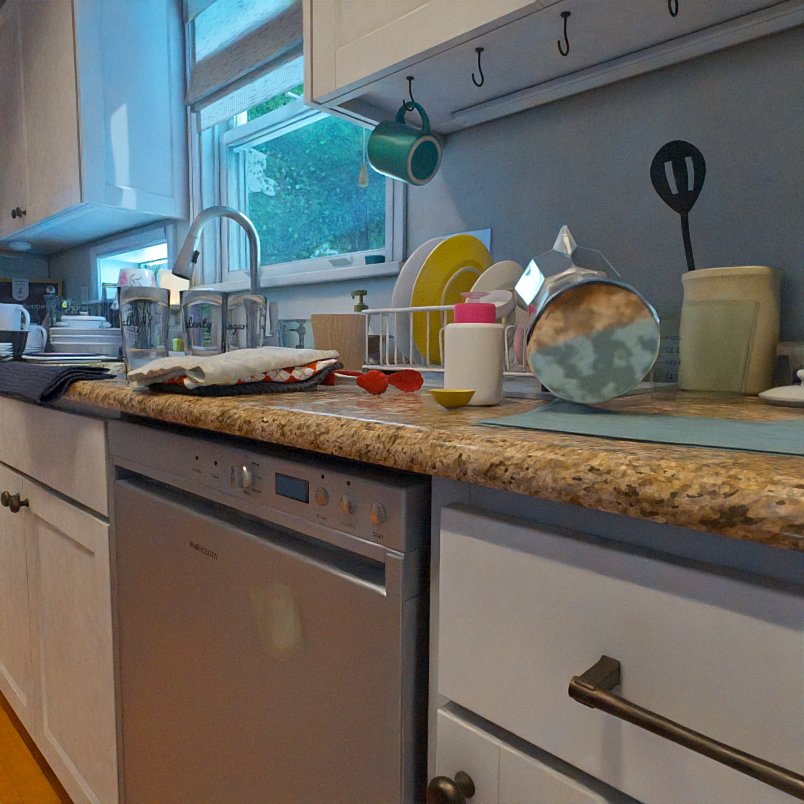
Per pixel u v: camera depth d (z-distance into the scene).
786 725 0.288
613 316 0.470
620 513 0.326
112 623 0.906
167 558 0.749
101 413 0.930
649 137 0.920
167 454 0.730
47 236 2.391
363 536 0.489
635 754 0.342
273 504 0.577
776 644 0.289
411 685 0.477
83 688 1.035
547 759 0.395
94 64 1.670
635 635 0.337
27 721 1.284
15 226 2.150
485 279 0.840
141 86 1.773
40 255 2.878
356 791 0.517
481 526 0.407
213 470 0.654
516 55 0.863
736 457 0.326
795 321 0.805
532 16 0.716
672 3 0.730
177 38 1.835
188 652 0.725
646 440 0.378
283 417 0.536
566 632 0.368
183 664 0.737
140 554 0.806
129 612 0.846
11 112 2.114
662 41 0.821
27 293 2.738
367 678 0.497
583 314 0.473
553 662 0.375
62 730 1.136
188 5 1.743
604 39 0.816
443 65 0.896
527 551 0.383
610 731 0.352
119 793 0.934
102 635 0.933
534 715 0.388
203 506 0.722
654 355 0.477
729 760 0.273
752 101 0.823
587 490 0.333
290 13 1.435
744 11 0.747
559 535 0.368
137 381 0.753
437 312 0.900
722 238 0.859
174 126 1.848
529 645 0.387
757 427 0.433
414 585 0.470
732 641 0.302
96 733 1.003
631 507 0.317
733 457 0.326
